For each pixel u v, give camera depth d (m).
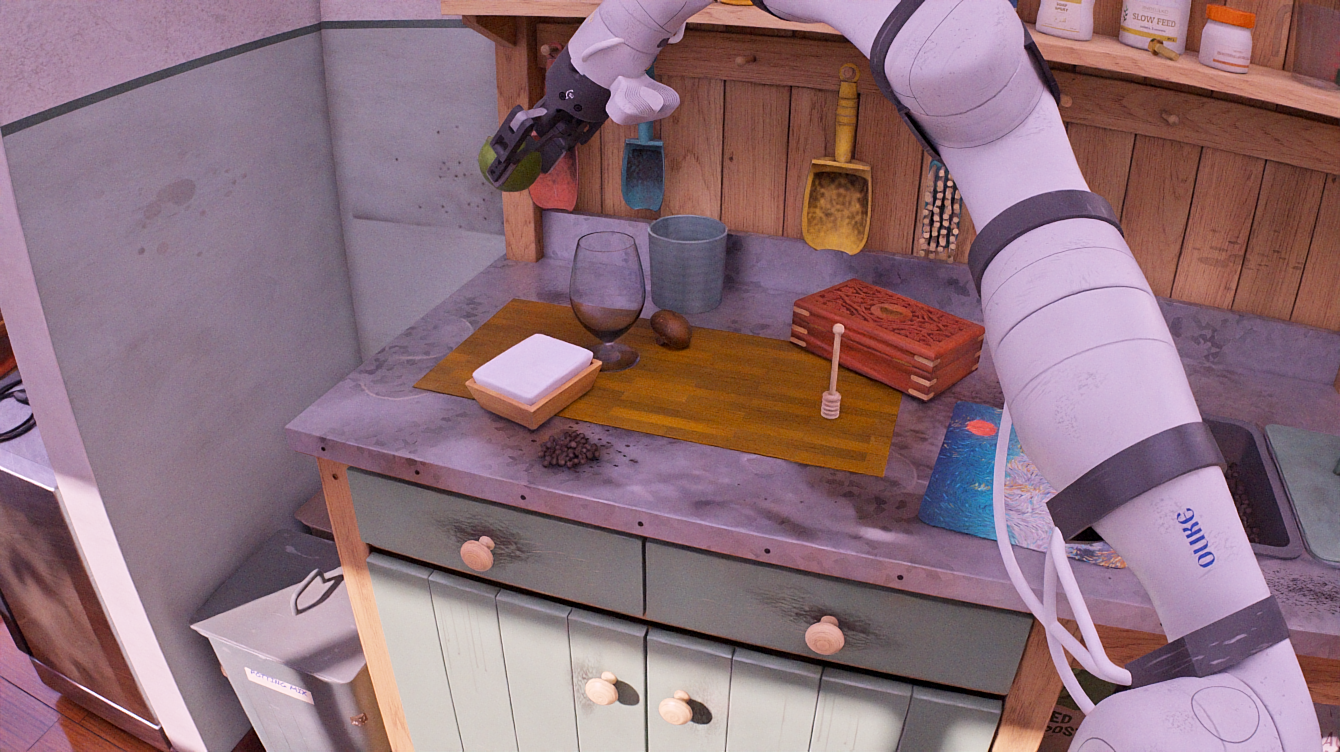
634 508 0.887
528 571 0.993
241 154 1.308
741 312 1.270
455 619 1.074
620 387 1.083
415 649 1.130
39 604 1.406
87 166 1.028
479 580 1.436
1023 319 0.438
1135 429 0.391
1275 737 0.314
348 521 1.073
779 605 0.905
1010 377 0.444
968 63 0.492
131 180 1.107
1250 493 0.970
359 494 1.025
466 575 1.392
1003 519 0.523
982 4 0.492
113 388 1.139
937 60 0.499
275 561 1.443
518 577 1.003
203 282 1.282
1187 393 0.402
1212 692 0.337
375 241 1.585
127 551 1.197
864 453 0.971
